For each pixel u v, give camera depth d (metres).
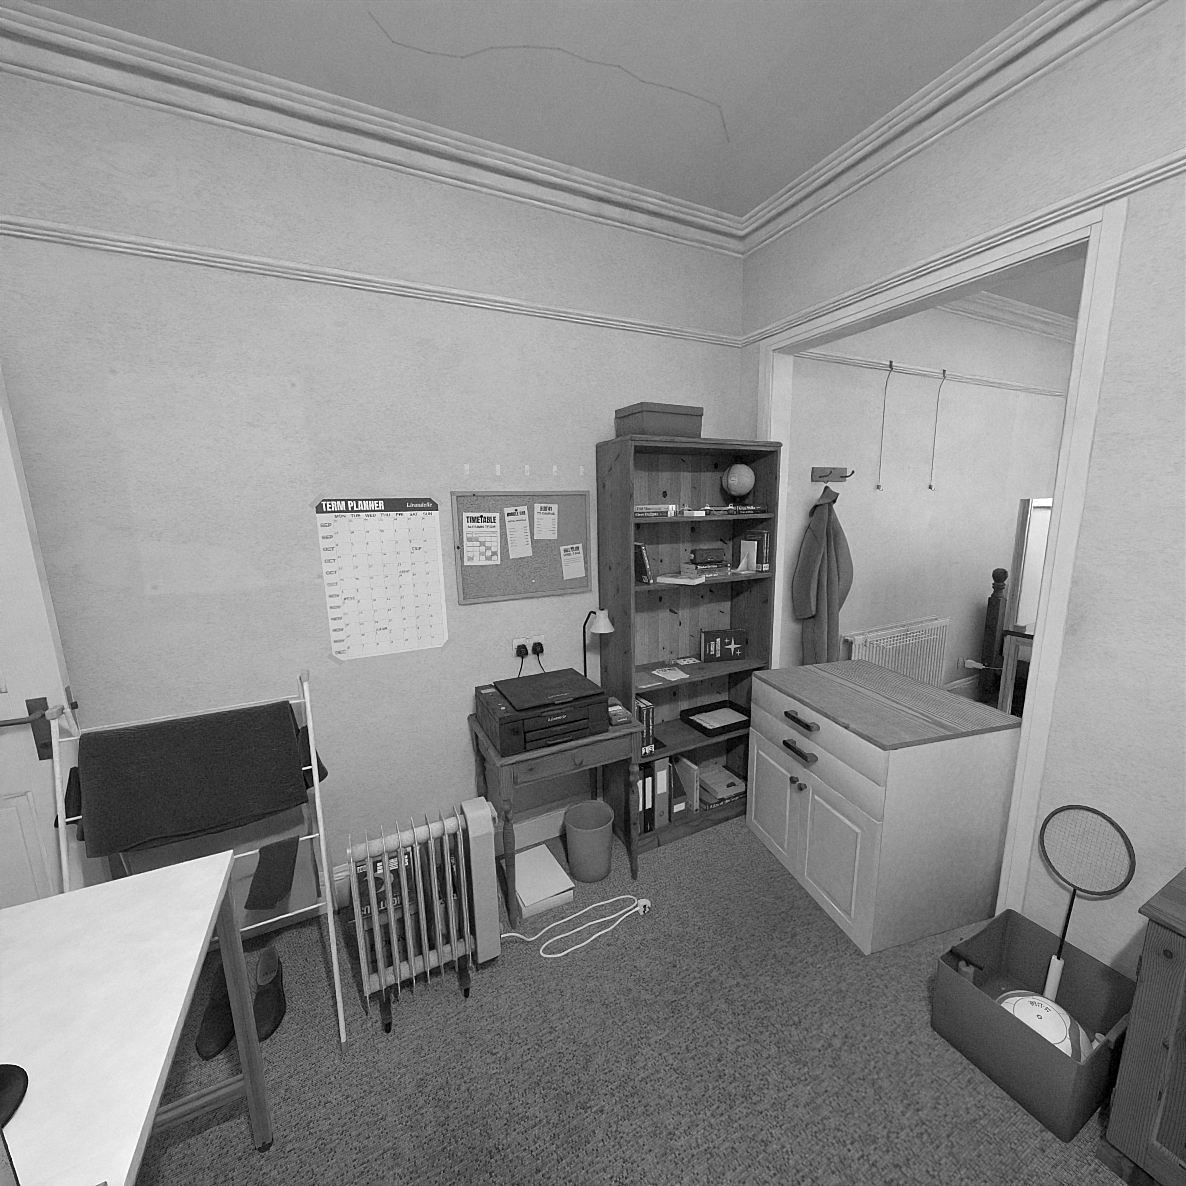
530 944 1.835
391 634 1.970
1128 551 1.350
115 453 1.533
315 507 1.790
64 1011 0.792
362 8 1.258
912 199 1.741
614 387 2.239
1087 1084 1.230
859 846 1.763
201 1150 1.262
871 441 3.049
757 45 1.383
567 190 1.982
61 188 1.401
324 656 1.877
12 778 1.406
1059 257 1.457
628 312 2.216
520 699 1.857
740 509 2.307
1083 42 1.321
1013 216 1.498
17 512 1.332
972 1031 1.408
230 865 1.130
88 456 1.507
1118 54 1.277
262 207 1.602
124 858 1.534
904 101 1.589
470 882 1.618
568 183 1.922
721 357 2.471
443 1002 1.627
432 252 1.837
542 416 2.112
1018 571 2.651
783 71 1.469
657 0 1.253
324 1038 1.524
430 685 2.070
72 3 1.231
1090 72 1.324
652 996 1.632
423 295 1.835
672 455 2.394
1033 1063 1.281
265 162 1.589
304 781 1.607
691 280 2.332
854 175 1.891
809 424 2.800
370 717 1.983
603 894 2.063
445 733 2.129
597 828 2.272
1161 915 1.059
